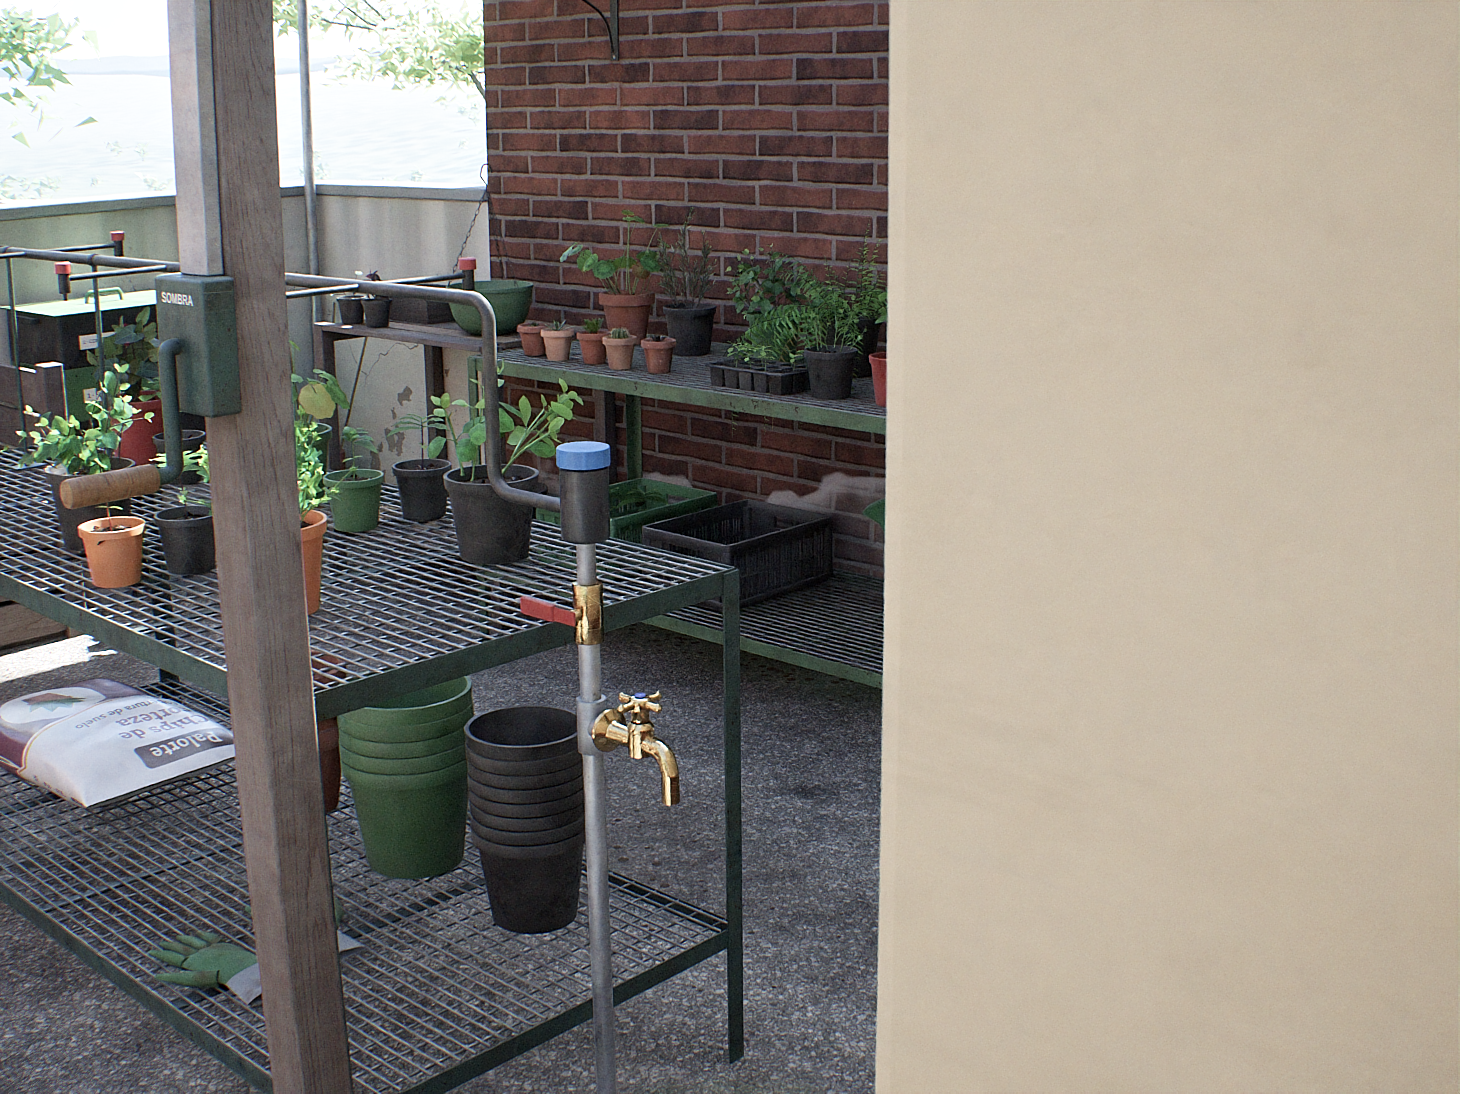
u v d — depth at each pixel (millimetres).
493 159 5156
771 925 3074
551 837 2482
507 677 4406
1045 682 232
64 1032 2661
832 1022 2740
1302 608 204
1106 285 214
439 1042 2673
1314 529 201
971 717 242
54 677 4379
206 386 1678
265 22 1670
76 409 4838
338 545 5295
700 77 4535
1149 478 215
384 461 5817
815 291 3809
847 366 3763
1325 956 210
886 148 4172
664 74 4621
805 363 4295
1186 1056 227
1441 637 193
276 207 1717
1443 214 184
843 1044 2673
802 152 4351
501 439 4680
